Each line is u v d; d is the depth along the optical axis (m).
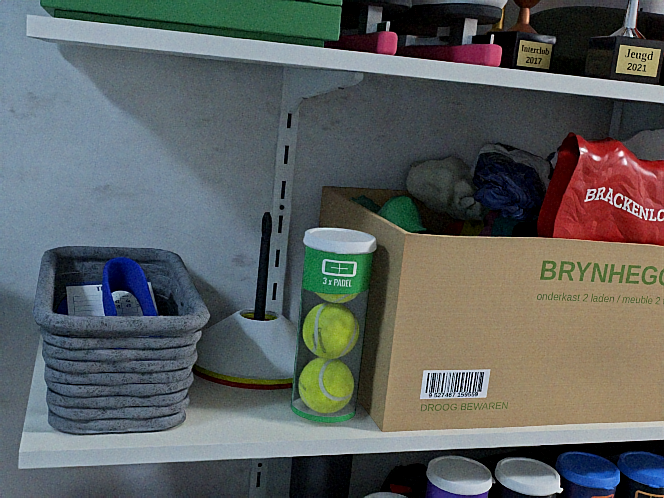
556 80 0.838
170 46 0.721
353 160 1.170
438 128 1.197
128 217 1.097
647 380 0.980
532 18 1.104
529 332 0.915
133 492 1.190
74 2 0.695
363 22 0.866
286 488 1.261
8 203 1.049
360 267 0.852
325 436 0.864
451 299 0.876
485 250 0.873
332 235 0.875
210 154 1.109
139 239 1.108
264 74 1.105
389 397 0.882
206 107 1.093
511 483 0.971
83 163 1.064
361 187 1.183
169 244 1.121
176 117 1.085
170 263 1.041
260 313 1.042
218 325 1.044
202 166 1.110
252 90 1.106
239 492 1.239
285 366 0.988
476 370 0.906
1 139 1.029
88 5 0.699
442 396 0.901
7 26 1.002
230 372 0.970
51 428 0.820
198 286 1.147
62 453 0.778
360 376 0.965
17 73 1.017
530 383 0.931
